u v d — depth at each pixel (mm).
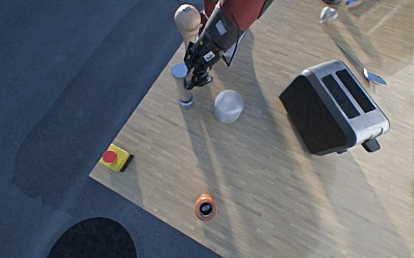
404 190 536
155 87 659
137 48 1744
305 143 571
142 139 592
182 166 562
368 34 740
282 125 607
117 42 1770
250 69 684
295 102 549
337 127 434
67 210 1262
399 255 481
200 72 444
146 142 589
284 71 680
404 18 769
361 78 668
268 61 696
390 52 709
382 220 509
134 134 598
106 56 1713
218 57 398
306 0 808
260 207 522
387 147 580
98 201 1281
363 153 574
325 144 489
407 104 632
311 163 564
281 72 679
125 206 1269
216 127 605
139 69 1661
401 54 705
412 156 570
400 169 557
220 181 546
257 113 622
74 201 1282
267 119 614
